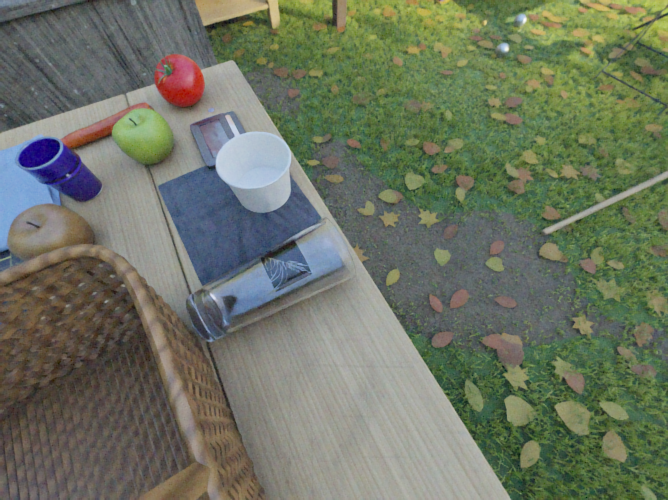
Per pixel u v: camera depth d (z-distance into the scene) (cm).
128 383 27.4
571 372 95.9
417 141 141.6
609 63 158.7
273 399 27.5
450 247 118.3
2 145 42.2
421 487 24.5
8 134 43.2
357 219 124.4
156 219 36.4
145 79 72.2
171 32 67.0
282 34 181.3
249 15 196.7
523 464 84.8
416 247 118.4
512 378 95.3
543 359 99.5
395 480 24.8
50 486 24.0
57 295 21.4
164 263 33.8
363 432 26.3
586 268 112.9
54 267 19.5
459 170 136.3
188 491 12.1
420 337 102.9
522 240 119.7
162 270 33.4
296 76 165.4
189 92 42.2
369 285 32.5
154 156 37.9
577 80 163.9
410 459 25.4
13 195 36.8
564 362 97.5
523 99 156.7
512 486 84.2
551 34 185.8
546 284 111.2
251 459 25.5
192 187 38.5
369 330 30.3
